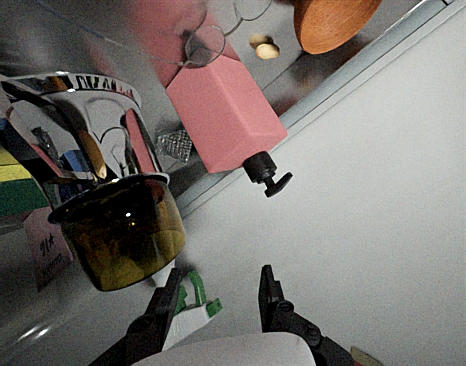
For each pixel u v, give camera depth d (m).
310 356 0.139
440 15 0.370
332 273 0.411
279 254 0.446
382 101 0.397
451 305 0.353
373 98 0.402
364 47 0.388
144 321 0.156
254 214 0.468
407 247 0.374
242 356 0.132
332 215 0.416
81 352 0.587
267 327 0.183
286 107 0.430
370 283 0.390
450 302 0.353
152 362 0.130
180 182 0.504
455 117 0.361
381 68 0.396
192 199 0.518
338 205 0.413
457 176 0.356
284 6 0.309
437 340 0.358
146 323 0.155
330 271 0.412
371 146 0.399
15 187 0.310
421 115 0.377
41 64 0.229
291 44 0.382
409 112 0.383
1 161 0.303
